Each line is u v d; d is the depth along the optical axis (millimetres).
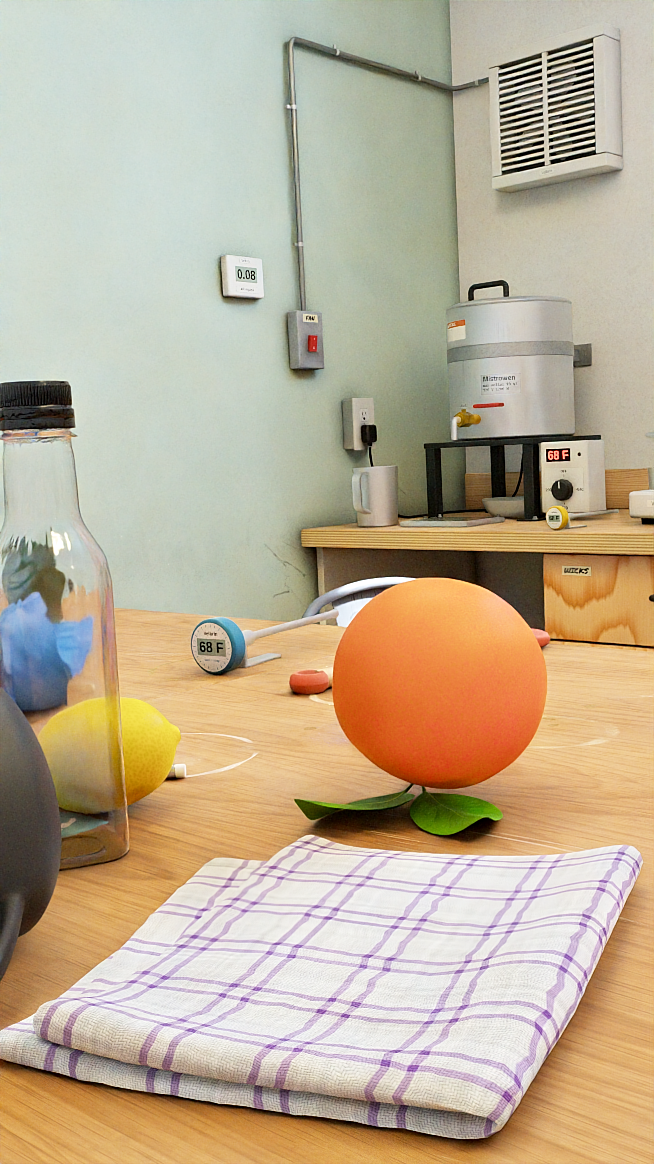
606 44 2597
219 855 509
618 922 419
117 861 508
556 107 2684
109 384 2212
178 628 1187
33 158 2074
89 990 370
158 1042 319
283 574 2572
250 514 2492
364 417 2692
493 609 535
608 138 2619
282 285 2536
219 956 388
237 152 2426
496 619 530
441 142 2923
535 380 2512
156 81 2266
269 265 2506
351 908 420
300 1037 325
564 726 707
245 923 414
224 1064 311
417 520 2507
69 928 438
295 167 2530
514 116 2757
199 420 2378
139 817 569
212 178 2379
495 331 2505
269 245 2503
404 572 2827
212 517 2414
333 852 483
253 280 2441
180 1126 305
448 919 406
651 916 423
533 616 2940
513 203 2871
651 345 2679
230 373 2435
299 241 2547
